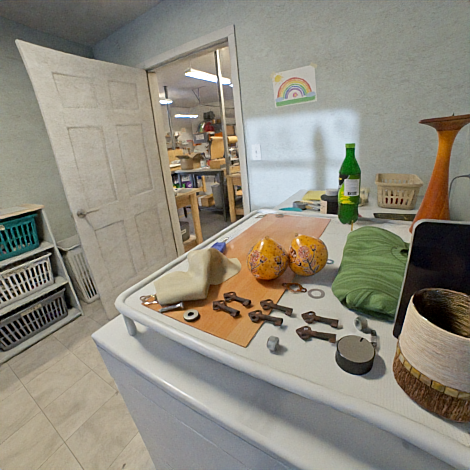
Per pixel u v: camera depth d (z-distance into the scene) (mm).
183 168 4359
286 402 306
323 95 1366
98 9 1675
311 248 425
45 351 1672
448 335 176
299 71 1382
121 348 424
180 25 1658
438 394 196
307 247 427
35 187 1980
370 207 1073
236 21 1452
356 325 321
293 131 1542
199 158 4337
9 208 1735
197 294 404
